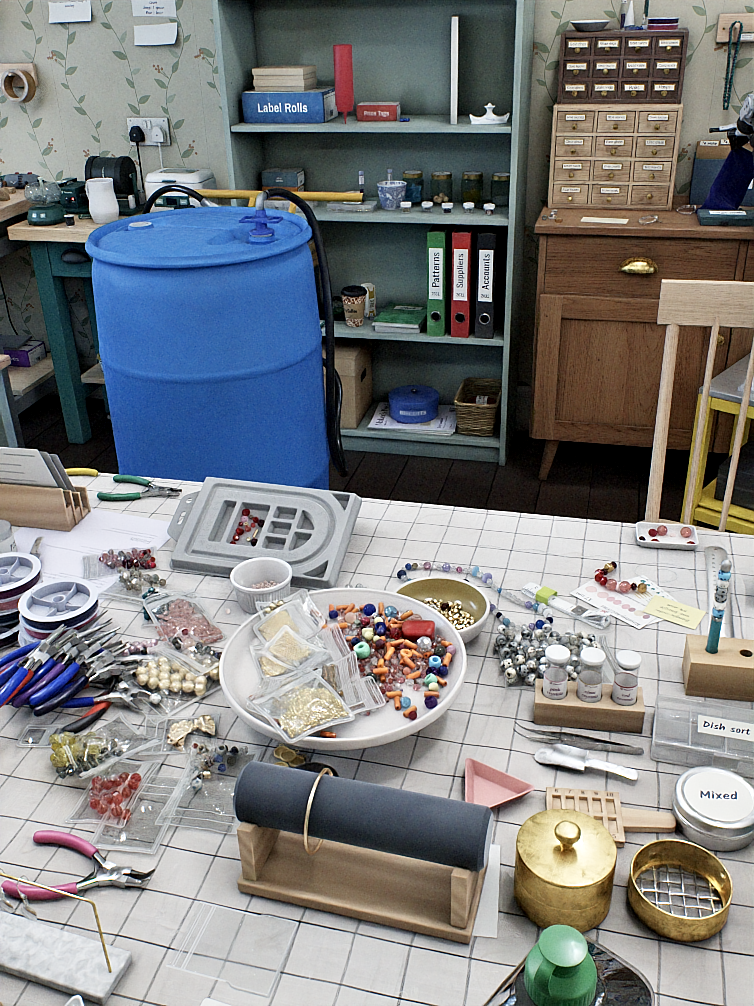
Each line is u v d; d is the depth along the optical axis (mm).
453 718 953
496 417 3116
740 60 2678
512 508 2869
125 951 722
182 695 996
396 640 963
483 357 3249
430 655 952
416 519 1304
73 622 1031
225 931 747
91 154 3279
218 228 2157
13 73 3138
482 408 3068
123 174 3063
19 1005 697
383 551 1234
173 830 837
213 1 2664
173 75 3084
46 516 1296
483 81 2843
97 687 1011
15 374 3415
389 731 842
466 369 3285
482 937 736
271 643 977
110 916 762
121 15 3036
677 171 2852
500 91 2845
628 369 2737
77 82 3173
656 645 1047
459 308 2916
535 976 416
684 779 831
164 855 814
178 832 835
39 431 3468
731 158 2563
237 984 707
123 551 1249
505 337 2913
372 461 3174
